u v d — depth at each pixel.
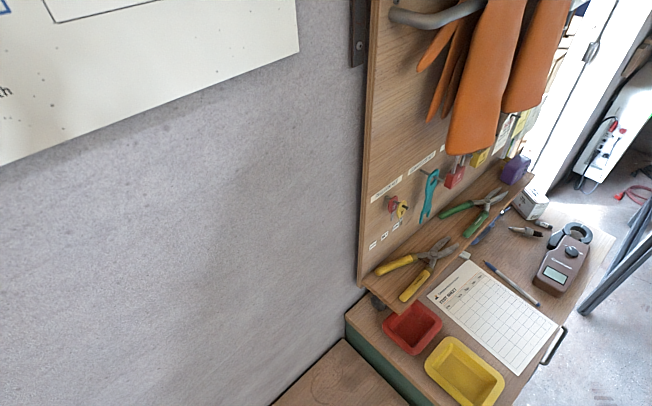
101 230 0.259
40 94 0.190
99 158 0.232
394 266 0.634
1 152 0.191
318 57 0.319
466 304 0.722
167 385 0.419
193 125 0.268
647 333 1.588
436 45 0.347
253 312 0.469
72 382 0.315
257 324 0.494
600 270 1.825
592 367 1.489
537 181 2.126
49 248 0.239
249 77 0.280
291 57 0.298
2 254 0.221
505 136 0.711
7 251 0.222
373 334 0.682
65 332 0.282
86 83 0.202
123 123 0.232
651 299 1.704
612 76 1.596
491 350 0.655
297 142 0.358
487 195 0.757
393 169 0.492
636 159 2.451
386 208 0.545
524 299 0.728
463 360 0.639
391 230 0.608
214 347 0.447
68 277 0.260
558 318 0.697
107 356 0.328
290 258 0.464
